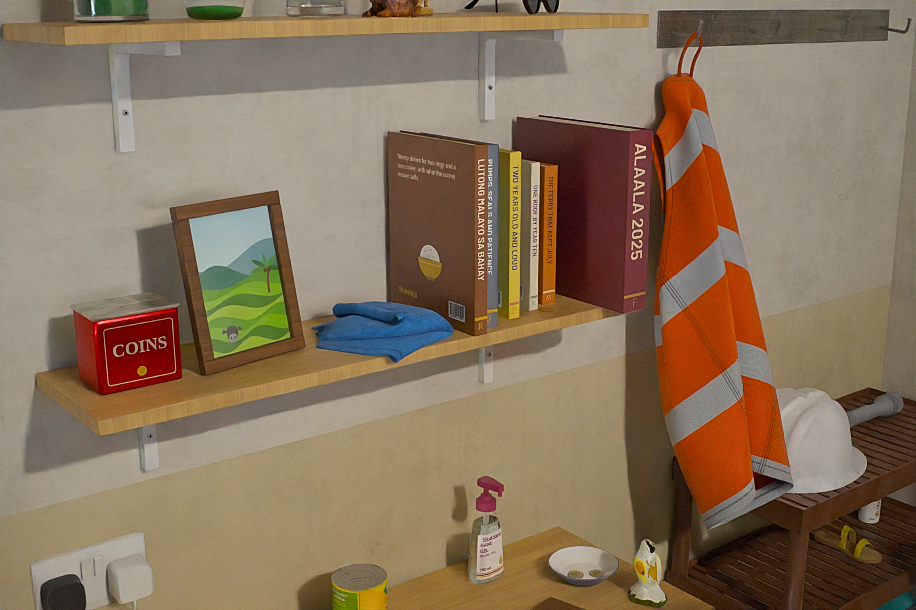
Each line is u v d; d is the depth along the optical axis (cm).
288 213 151.0
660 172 185.8
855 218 231.1
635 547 209.9
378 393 166.3
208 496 152.5
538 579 176.5
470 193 144.1
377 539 172.0
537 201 156.9
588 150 158.9
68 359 136.7
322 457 162.6
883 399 230.4
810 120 215.3
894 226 240.7
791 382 229.3
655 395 204.2
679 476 209.1
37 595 139.5
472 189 143.6
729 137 202.0
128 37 112.8
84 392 127.8
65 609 138.8
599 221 159.5
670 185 185.5
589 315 160.9
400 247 158.5
